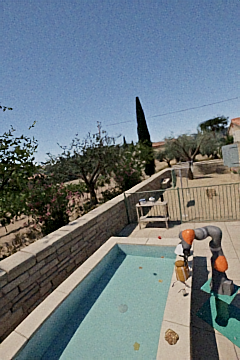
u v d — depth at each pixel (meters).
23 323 1.689
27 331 1.592
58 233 3.240
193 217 5.246
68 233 3.192
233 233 3.727
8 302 2.022
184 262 1.590
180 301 1.662
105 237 4.389
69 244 3.189
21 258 2.355
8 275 2.064
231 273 2.523
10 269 2.093
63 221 5.434
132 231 5.087
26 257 2.369
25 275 2.274
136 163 12.764
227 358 1.528
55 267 2.795
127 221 5.735
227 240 3.496
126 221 5.659
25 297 2.225
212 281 1.848
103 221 4.406
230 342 1.636
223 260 1.710
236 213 4.811
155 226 5.144
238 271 2.534
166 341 1.302
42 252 2.586
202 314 1.940
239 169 9.183
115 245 3.361
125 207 5.719
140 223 5.637
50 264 2.709
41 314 1.769
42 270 2.547
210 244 1.791
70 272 3.100
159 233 4.599
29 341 1.535
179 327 1.393
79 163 8.886
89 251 3.712
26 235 6.068
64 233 3.194
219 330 1.738
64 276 2.949
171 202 7.473
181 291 1.796
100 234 4.228
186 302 1.635
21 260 2.292
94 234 3.986
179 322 1.437
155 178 9.903
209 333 1.734
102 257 2.895
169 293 1.802
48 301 1.955
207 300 2.118
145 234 4.707
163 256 2.732
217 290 1.779
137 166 12.743
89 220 3.849
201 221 4.810
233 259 2.840
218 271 1.821
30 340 1.544
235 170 10.214
